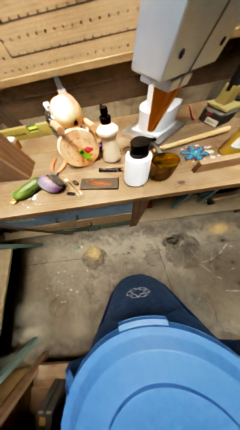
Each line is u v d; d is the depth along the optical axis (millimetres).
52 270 1088
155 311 440
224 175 357
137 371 285
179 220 1138
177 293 919
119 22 290
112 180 381
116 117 533
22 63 334
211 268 958
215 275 937
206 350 300
